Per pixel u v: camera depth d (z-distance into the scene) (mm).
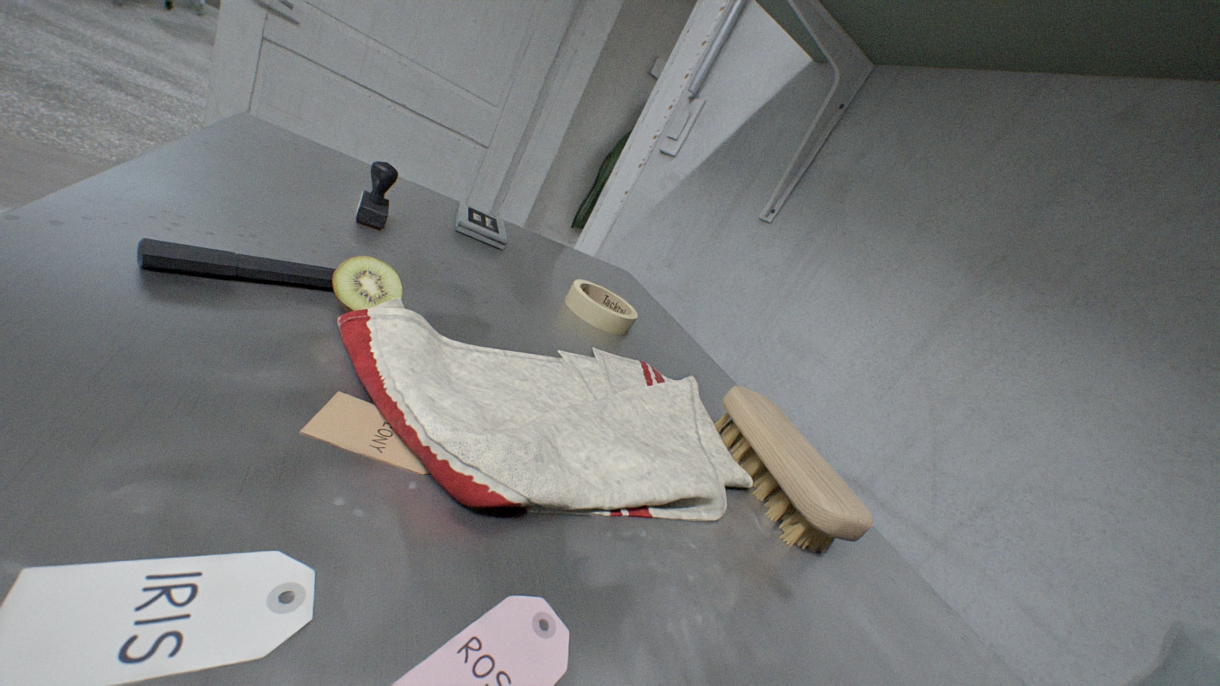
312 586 160
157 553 148
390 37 1556
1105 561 327
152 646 128
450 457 215
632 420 363
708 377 590
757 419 397
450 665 160
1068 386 365
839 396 518
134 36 3865
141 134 2384
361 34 1526
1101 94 392
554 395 354
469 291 450
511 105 1807
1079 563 337
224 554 156
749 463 405
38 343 188
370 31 1528
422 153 1786
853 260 545
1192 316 321
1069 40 376
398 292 313
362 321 285
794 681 231
